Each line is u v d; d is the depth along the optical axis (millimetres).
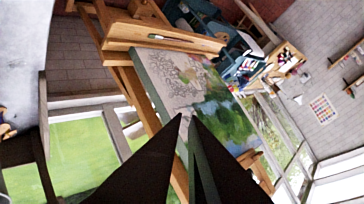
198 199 72
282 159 3886
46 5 268
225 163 64
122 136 895
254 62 1300
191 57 796
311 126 2374
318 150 2314
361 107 1838
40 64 370
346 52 1899
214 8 1542
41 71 383
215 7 1465
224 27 1320
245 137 680
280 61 1534
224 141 595
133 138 2710
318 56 2189
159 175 54
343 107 2021
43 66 380
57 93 785
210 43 852
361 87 1814
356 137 1907
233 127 671
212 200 55
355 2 1661
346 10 1779
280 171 1544
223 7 1824
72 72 899
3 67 308
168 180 53
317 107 2288
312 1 2088
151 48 664
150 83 565
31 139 532
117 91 964
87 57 1015
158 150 64
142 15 881
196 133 82
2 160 455
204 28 1228
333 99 2114
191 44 791
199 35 771
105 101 936
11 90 370
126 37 580
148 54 632
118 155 844
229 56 1024
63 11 1053
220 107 697
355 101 1893
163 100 544
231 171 61
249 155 603
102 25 728
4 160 459
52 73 821
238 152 604
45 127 419
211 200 56
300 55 1861
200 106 629
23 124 501
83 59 989
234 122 694
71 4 984
